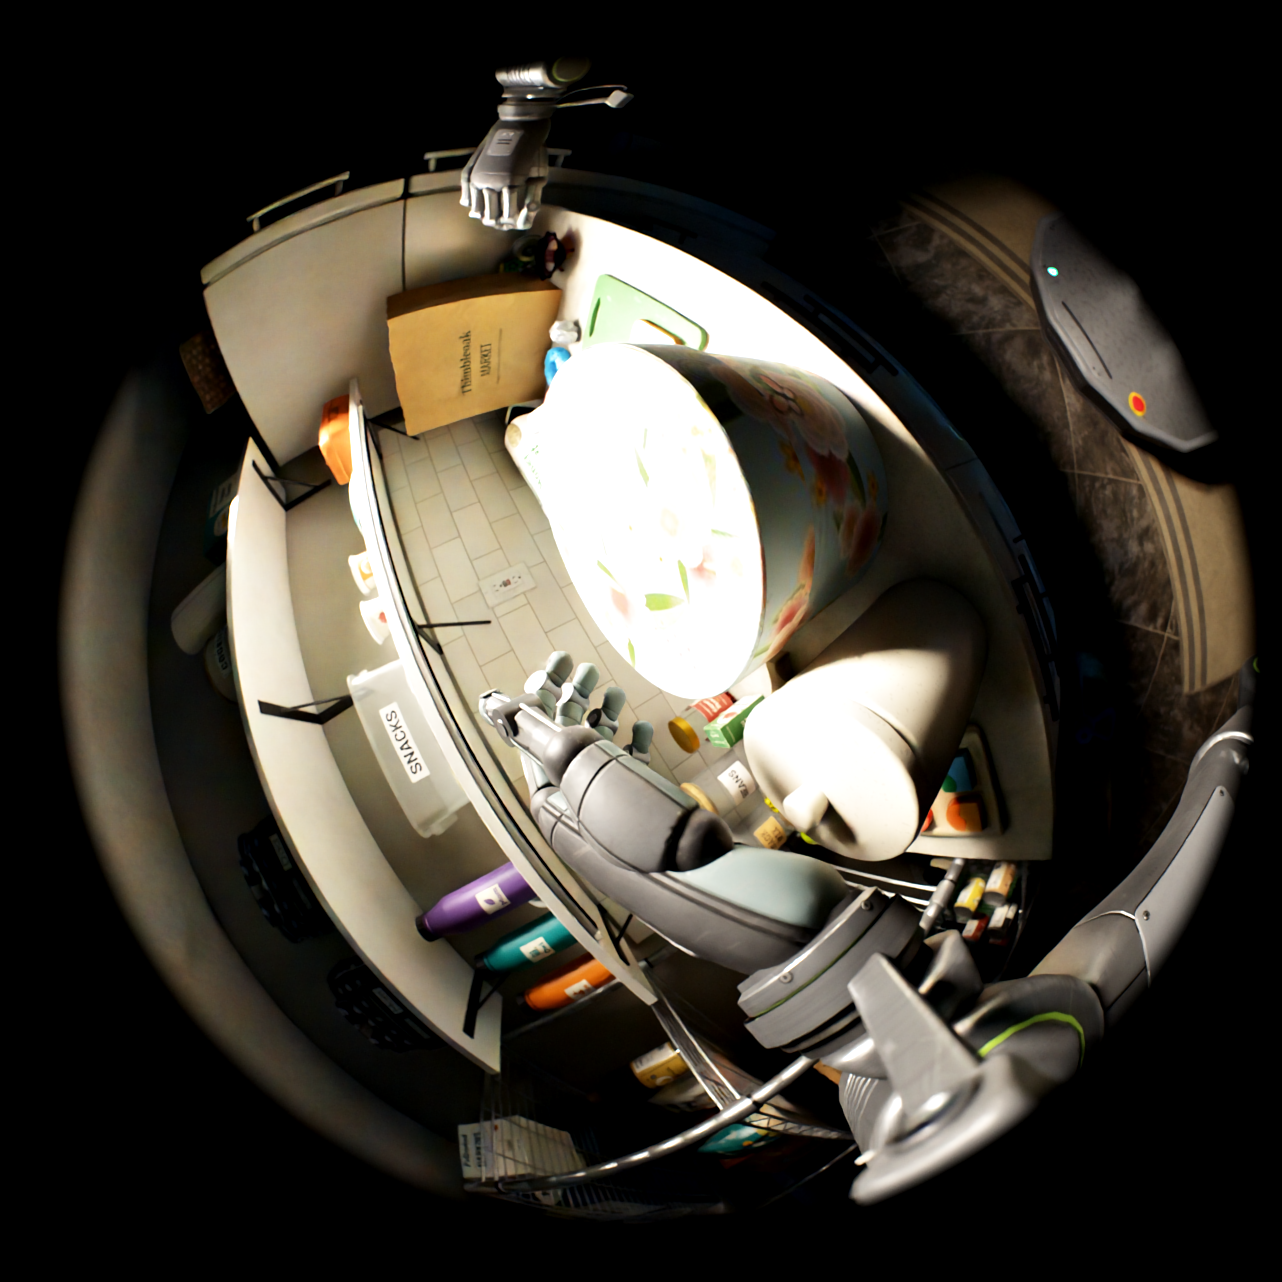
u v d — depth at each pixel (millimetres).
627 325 366
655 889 86
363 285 265
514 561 701
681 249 242
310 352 311
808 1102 277
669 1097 281
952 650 184
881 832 154
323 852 288
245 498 318
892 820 145
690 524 198
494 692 165
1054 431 361
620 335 388
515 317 431
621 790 103
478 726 597
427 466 686
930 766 140
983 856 272
